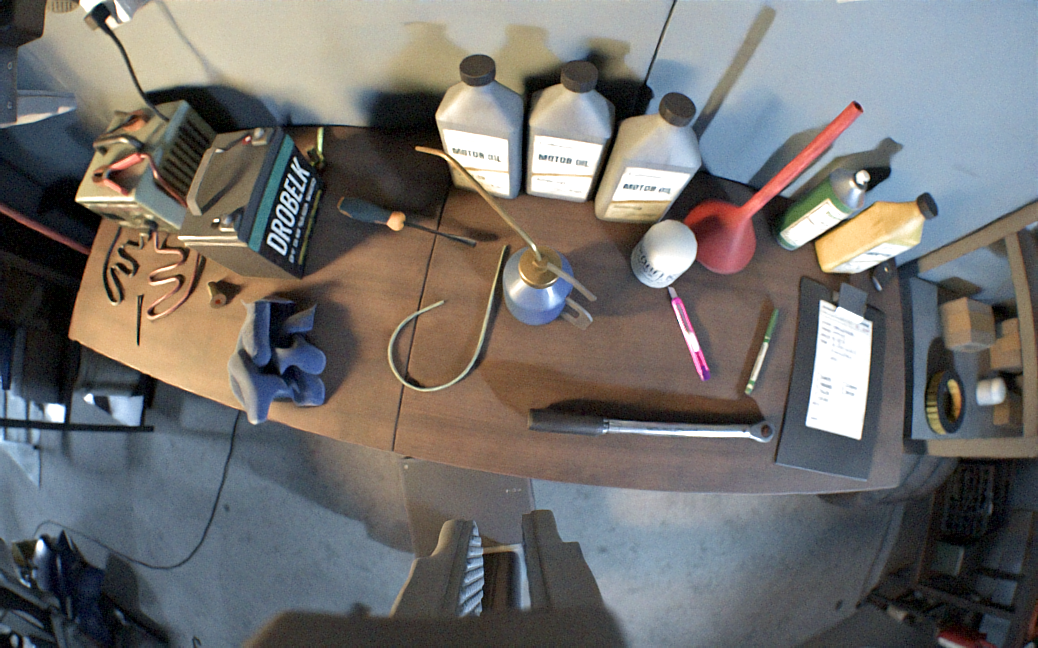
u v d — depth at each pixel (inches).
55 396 30.57
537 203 23.27
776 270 22.88
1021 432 24.89
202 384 20.05
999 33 6.02
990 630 35.46
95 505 45.65
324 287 21.73
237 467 50.93
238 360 17.96
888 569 48.40
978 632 20.77
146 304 21.04
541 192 22.75
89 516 44.74
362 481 51.78
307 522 49.78
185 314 21.02
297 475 51.38
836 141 17.68
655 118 15.60
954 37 7.93
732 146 21.17
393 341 21.17
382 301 21.65
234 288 21.54
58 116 18.11
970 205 16.84
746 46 14.00
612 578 49.59
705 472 19.99
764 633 46.70
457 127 17.27
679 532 51.31
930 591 35.82
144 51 14.64
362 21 15.64
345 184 23.31
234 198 15.83
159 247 22.07
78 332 20.17
